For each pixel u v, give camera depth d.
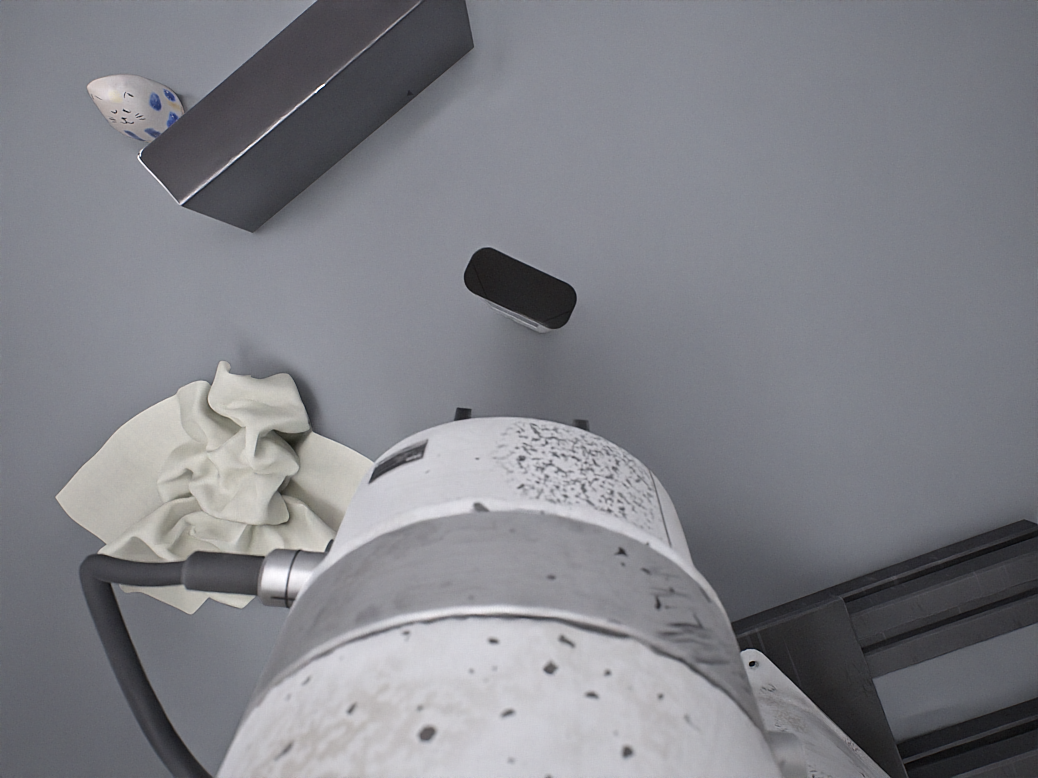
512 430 0.143
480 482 0.125
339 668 0.078
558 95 0.400
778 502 0.422
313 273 0.410
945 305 0.410
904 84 0.399
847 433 0.417
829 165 0.403
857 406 0.416
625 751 0.066
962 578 0.384
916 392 0.415
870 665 0.389
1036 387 0.414
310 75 0.319
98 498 0.422
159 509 0.393
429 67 0.379
